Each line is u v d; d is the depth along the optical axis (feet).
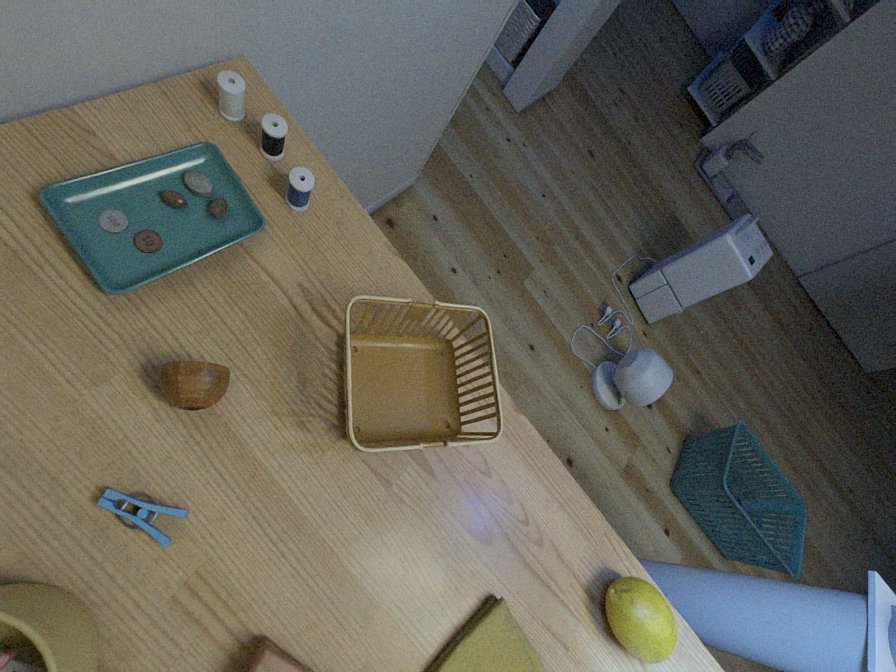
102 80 1.451
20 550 1.026
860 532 8.179
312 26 1.982
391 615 1.359
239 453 1.294
